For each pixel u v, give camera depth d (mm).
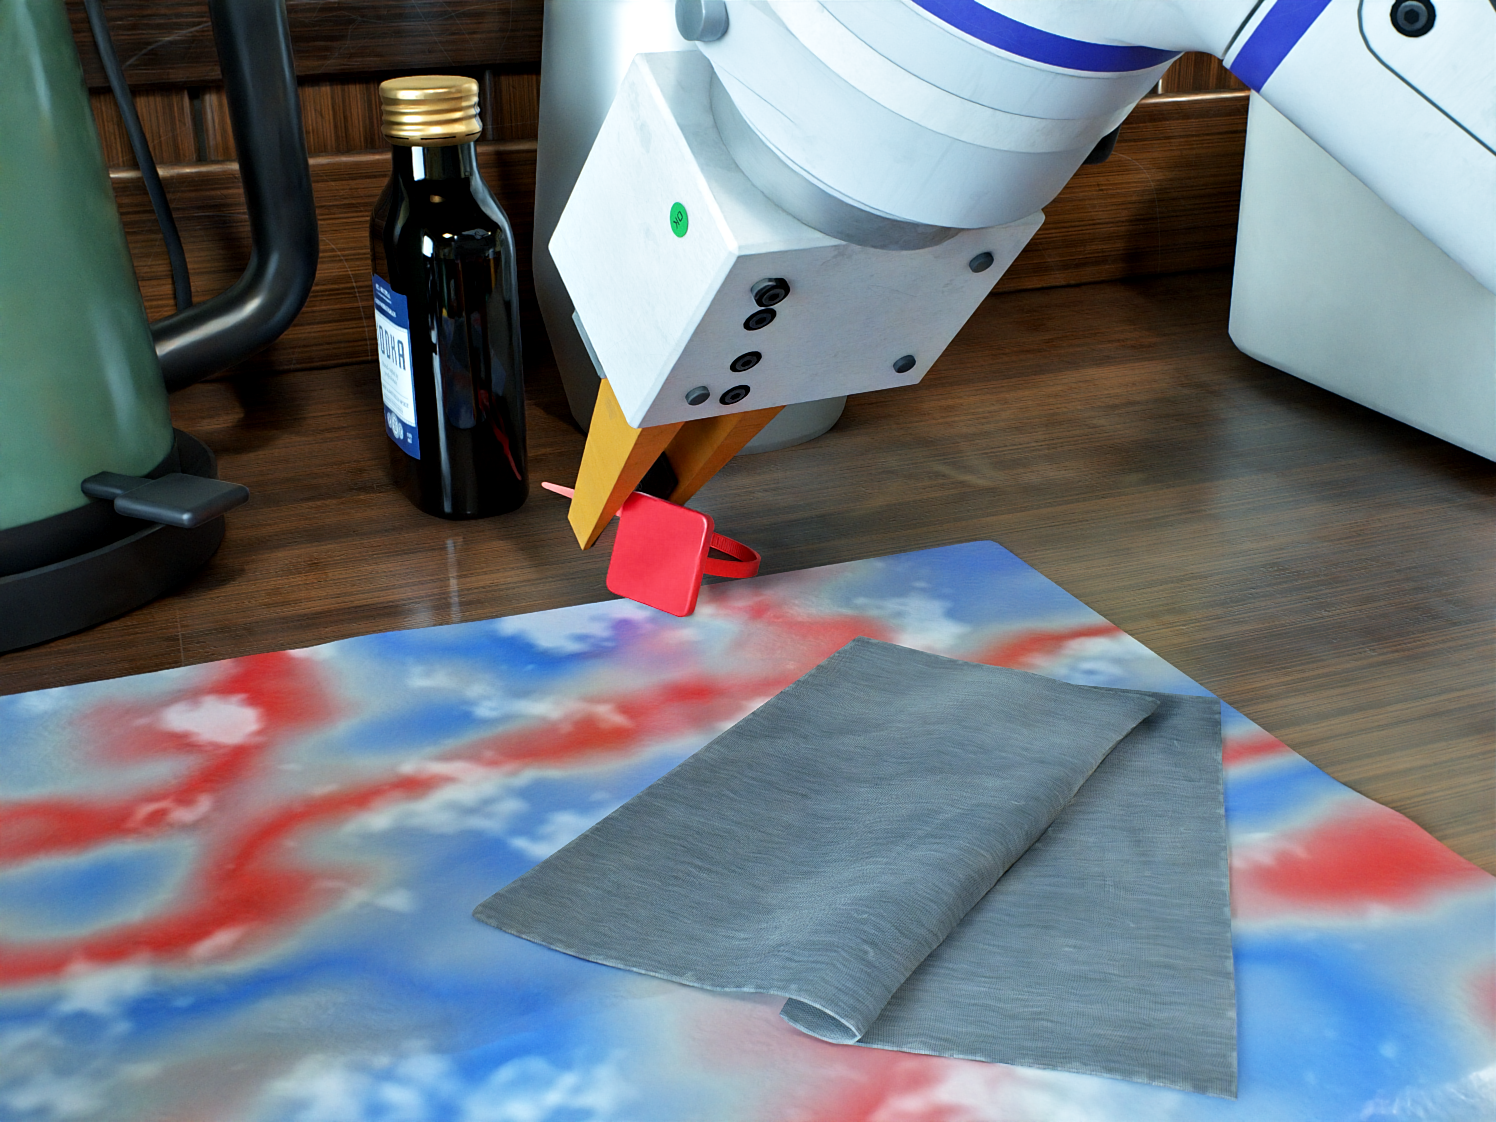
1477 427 623
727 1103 316
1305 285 700
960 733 434
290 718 463
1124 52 338
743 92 369
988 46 332
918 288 435
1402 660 492
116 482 518
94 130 533
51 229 505
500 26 749
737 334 418
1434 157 294
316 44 725
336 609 532
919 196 369
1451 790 426
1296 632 510
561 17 618
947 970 350
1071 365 763
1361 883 381
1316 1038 333
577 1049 332
